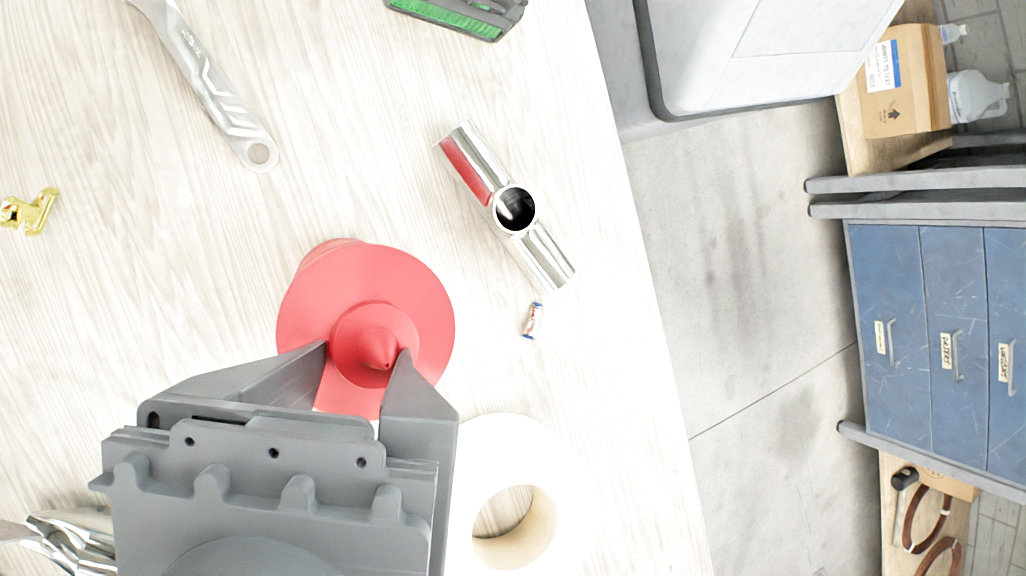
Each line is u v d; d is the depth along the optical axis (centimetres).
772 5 56.3
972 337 124.3
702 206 148.8
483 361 44.9
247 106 36.2
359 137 39.7
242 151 36.3
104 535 32.2
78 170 33.4
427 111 41.2
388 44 39.7
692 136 145.4
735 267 155.2
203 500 10.9
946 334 131.3
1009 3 130.8
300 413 12.8
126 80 33.9
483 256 43.9
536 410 47.1
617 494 51.0
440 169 42.0
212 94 35.2
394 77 40.1
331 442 11.5
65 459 34.6
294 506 11.0
